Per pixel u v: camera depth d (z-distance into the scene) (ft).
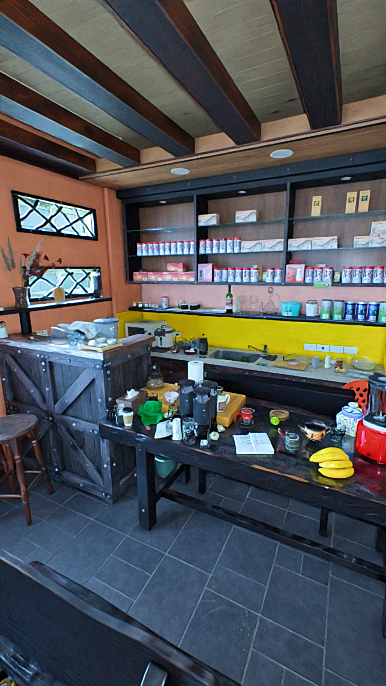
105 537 6.609
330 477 4.744
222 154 8.013
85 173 9.856
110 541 6.512
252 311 11.397
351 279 9.421
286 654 4.638
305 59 4.624
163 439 5.818
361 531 6.724
